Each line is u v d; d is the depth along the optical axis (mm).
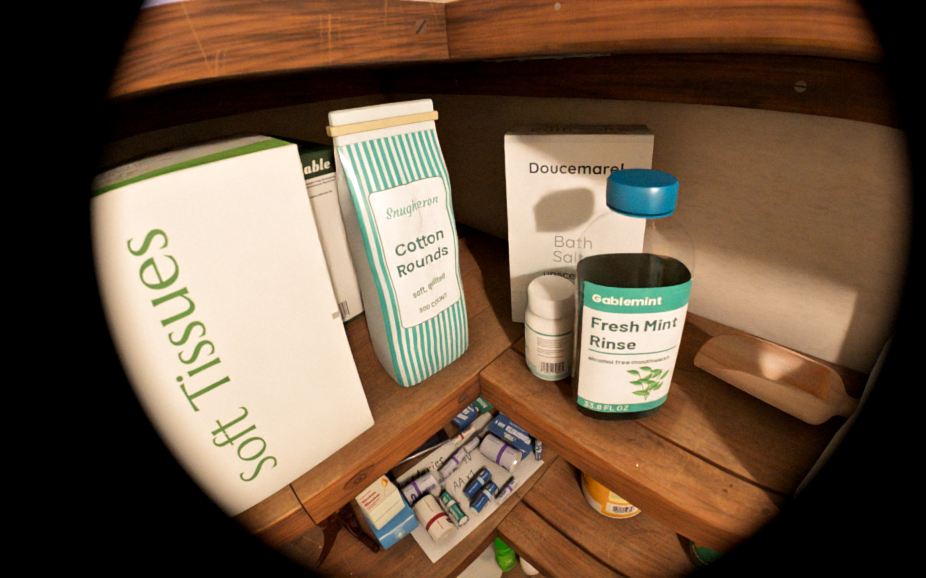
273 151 190
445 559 409
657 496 222
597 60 351
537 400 303
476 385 340
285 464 228
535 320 304
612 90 351
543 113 461
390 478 518
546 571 393
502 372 335
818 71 232
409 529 438
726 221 347
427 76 541
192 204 164
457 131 590
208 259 174
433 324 311
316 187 349
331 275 380
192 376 175
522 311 393
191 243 167
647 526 432
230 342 190
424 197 290
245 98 492
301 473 239
